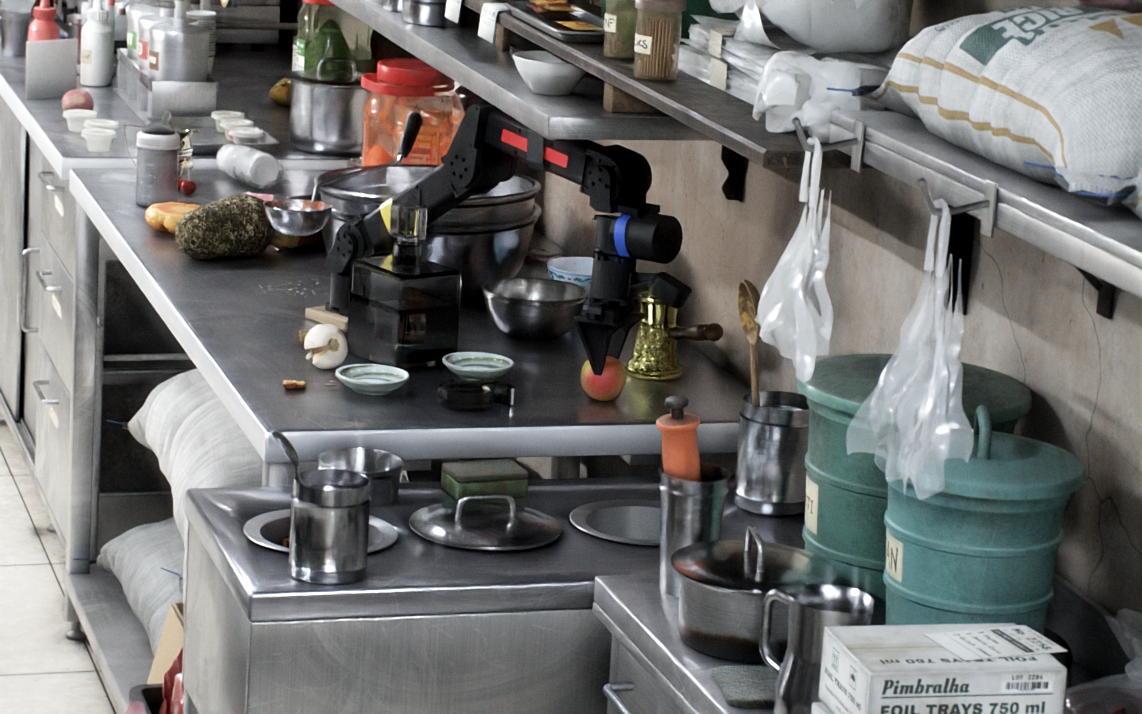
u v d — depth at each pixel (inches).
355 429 148.43
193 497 143.77
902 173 113.69
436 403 153.98
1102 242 98.56
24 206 265.04
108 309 214.53
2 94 244.29
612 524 146.51
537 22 150.91
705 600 122.11
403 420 150.40
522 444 151.08
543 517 143.18
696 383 161.34
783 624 121.79
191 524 143.90
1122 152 103.02
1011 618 116.48
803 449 146.19
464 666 134.60
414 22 175.55
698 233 169.53
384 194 184.57
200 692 142.55
